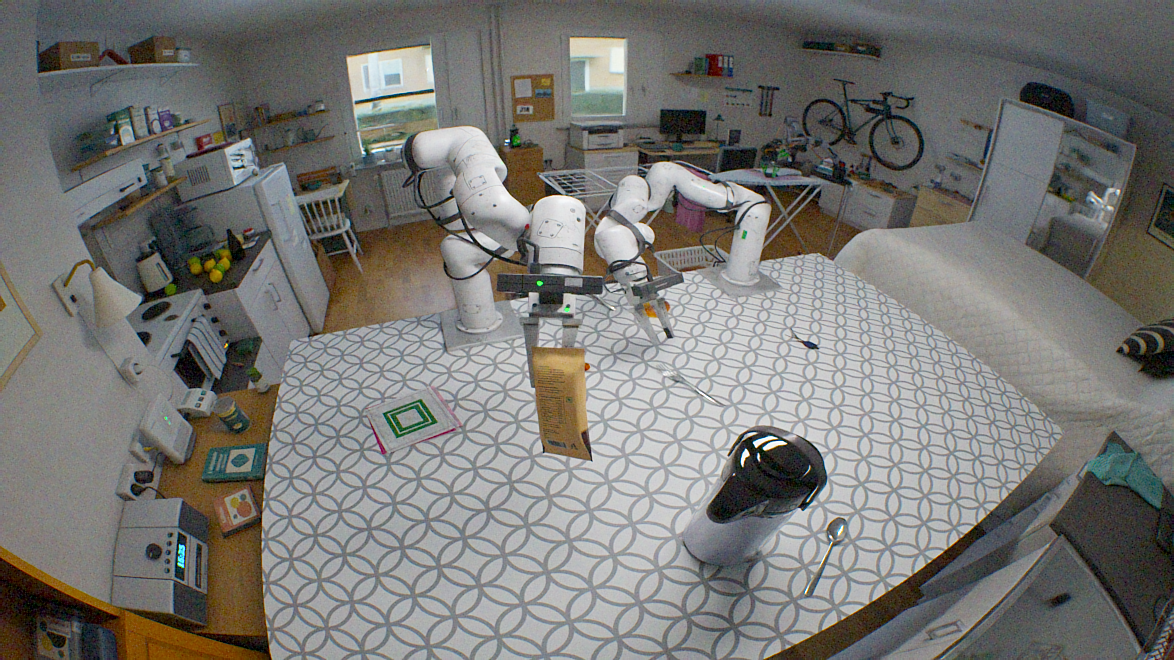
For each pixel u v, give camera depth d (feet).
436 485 2.563
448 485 2.568
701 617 1.773
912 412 2.942
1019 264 4.648
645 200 3.753
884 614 3.422
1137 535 1.170
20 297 1.413
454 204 3.137
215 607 1.776
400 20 9.428
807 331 3.932
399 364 3.595
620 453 2.808
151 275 4.585
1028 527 2.333
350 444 2.818
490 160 2.297
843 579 1.852
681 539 2.225
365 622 1.678
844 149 14.343
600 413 3.127
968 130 9.185
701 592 1.911
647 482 2.597
